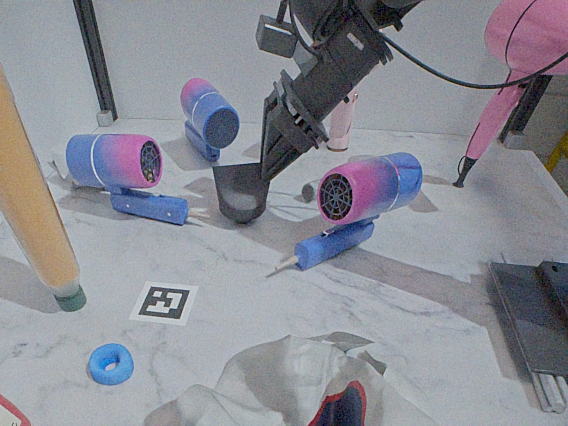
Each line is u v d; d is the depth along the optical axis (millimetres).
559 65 438
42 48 643
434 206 614
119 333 455
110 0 712
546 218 588
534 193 636
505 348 425
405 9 385
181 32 735
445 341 434
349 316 462
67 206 643
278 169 523
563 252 533
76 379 414
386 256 534
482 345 429
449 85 724
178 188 670
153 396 397
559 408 364
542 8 432
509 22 465
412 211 606
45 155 697
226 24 713
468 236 560
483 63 686
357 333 445
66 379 414
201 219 605
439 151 742
